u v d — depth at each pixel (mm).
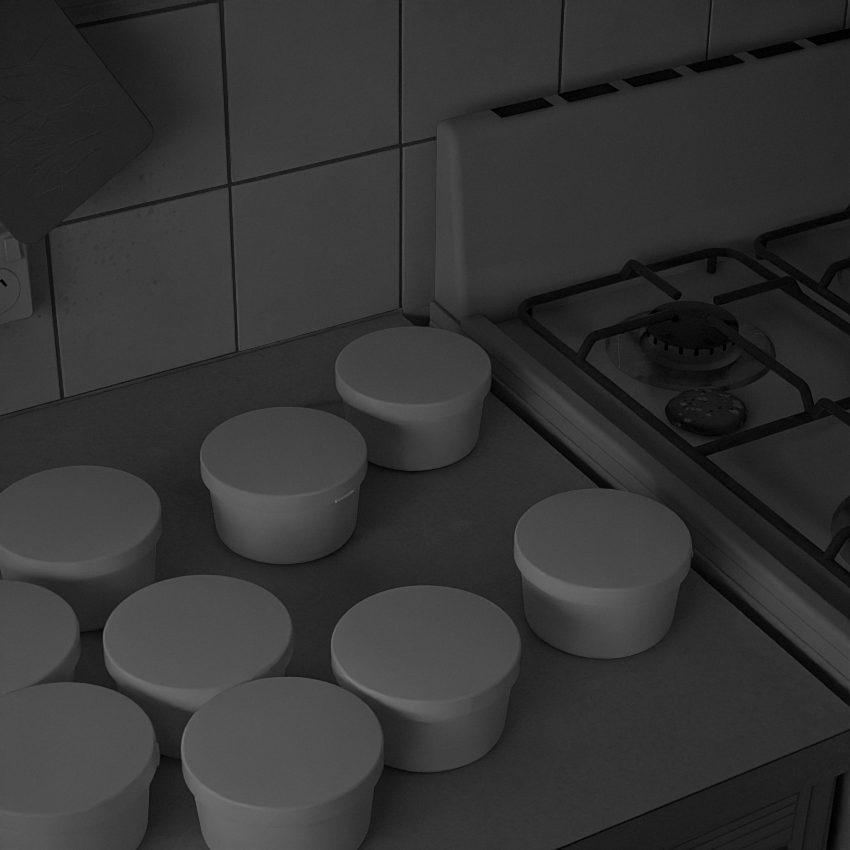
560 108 1725
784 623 1441
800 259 1862
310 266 1742
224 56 1609
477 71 1734
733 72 1798
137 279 1663
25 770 1207
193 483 1585
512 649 1308
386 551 1512
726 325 1673
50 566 1384
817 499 1541
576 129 1734
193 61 1596
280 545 1480
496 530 1535
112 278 1651
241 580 1368
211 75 1610
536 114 1715
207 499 1567
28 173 1504
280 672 1307
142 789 1214
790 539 1466
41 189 1516
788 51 1824
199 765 1214
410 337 1634
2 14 1438
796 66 1827
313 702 1261
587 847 1270
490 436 1644
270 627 1324
